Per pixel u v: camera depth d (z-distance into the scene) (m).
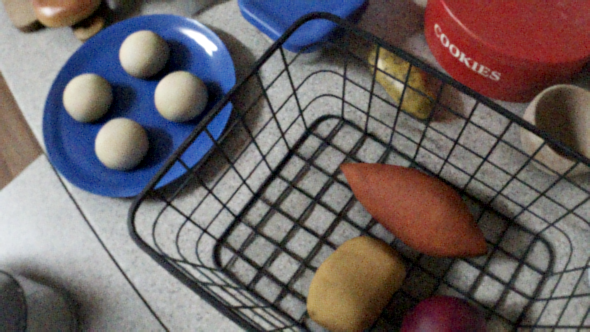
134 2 0.525
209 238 0.420
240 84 0.315
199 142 0.442
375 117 0.477
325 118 0.474
